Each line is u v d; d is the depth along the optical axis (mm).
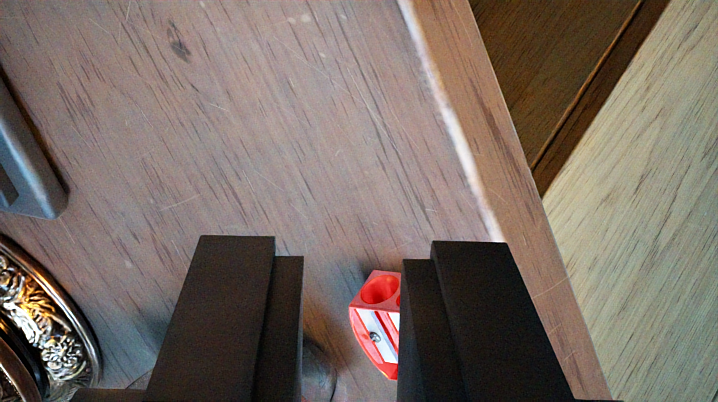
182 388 85
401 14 440
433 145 470
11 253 633
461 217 486
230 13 475
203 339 93
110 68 524
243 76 492
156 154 545
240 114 506
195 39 492
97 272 619
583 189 1049
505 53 1130
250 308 100
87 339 650
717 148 1197
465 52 460
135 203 572
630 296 1116
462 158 468
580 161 1042
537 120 1066
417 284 112
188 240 572
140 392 110
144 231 582
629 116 1087
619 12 1121
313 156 502
